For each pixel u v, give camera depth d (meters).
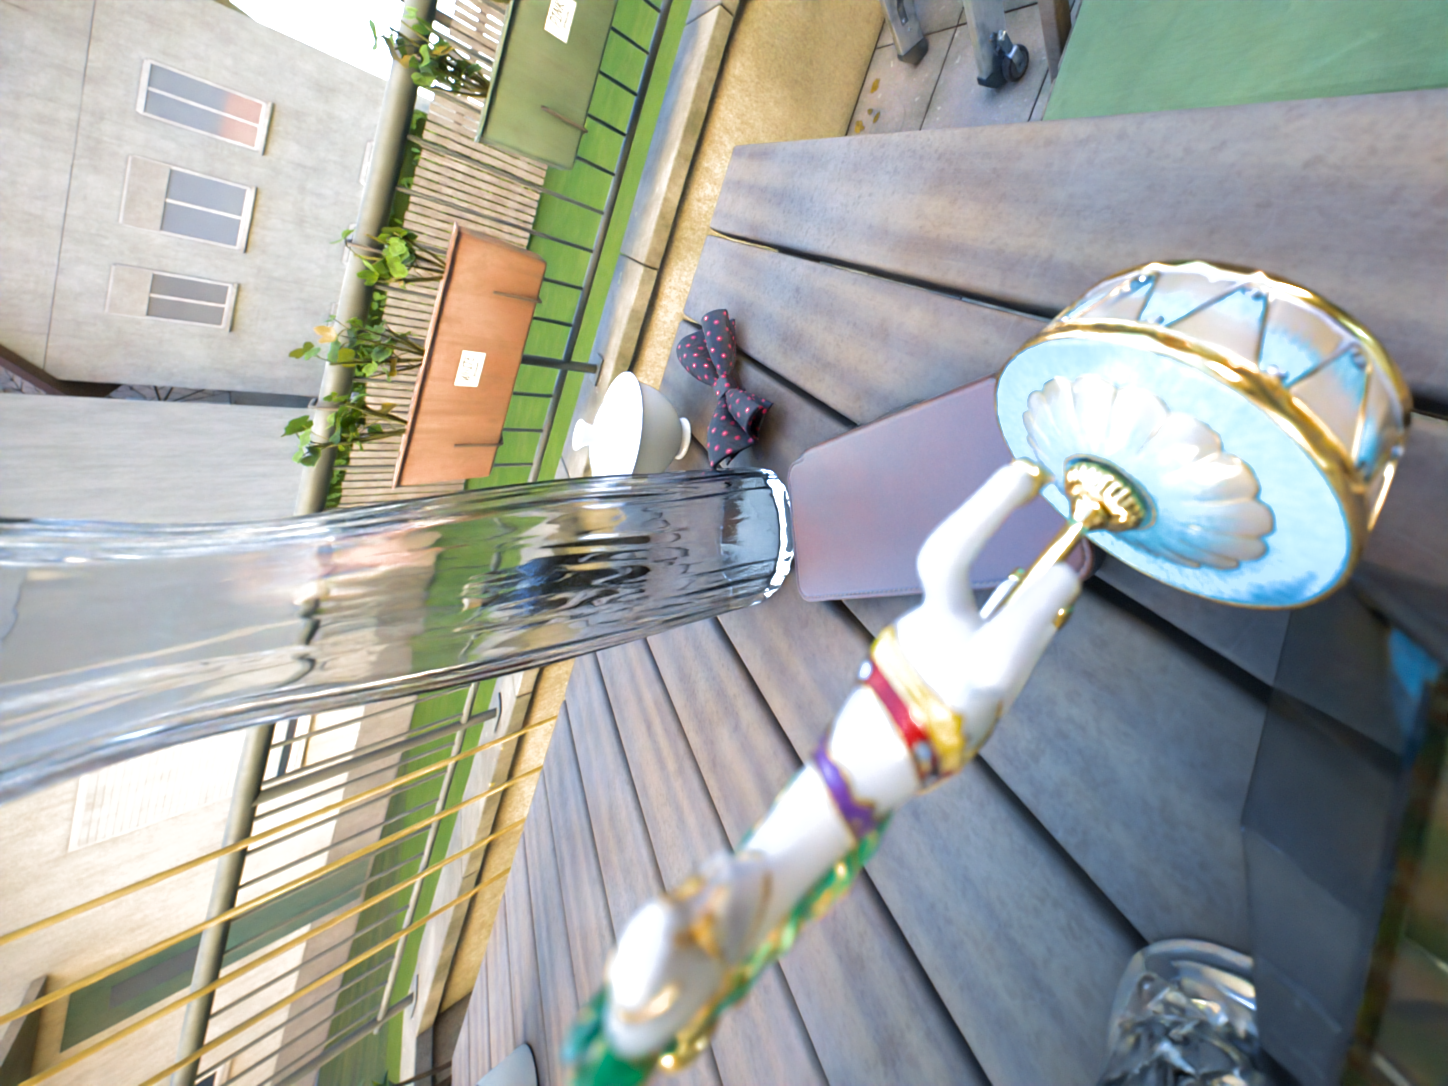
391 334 0.873
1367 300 0.103
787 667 0.215
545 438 1.209
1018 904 0.132
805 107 1.336
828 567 0.186
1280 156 0.119
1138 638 0.122
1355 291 0.105
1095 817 0.122
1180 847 0.110
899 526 0.165
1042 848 0.131
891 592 0.162
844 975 0.167
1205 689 0.111
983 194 0.182
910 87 1.295
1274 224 0.117
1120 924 0.118
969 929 0.140
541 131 0.861
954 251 0.188
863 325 0.218
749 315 0.295
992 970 0.134
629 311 1.153
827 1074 0.165
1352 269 0.106
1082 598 0.134
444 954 1.401
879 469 0.176
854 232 0.235
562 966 0.326
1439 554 0.091
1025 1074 0.124
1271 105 0.122
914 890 0.154
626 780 0.307
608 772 0.326
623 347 1.170
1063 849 0.132
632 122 1.109
